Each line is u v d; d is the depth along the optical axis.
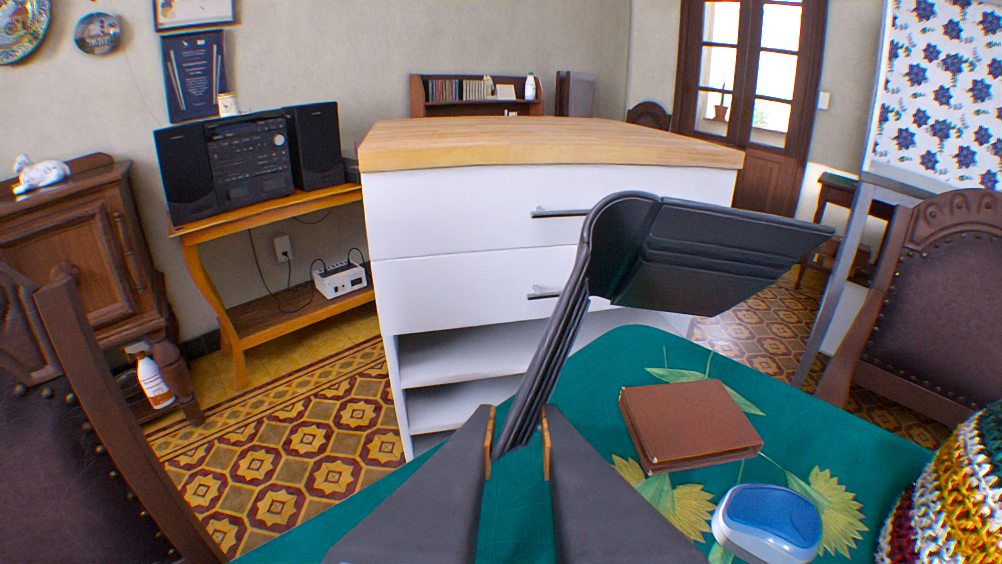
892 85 1.367
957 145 1.206
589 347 0.448
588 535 0.060
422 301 0.749
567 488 0.075
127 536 0.281
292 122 1.309
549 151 0.663
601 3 2.603
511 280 0.773
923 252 0.554
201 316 1.527
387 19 1.649
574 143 0.666
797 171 2.409
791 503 0.220
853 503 0.237
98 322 0.860
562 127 0.909
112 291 0.890
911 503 0.178
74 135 0.943
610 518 0.064
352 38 1.578
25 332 0.214
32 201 0.640
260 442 1.182
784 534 0.201
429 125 0.926
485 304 0.783
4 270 0.198
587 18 2.560
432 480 0.079
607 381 0.398
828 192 1.893
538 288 0.775
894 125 1.429
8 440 0.196
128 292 0.915
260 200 1.278
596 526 0.062
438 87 1.867
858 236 1.038
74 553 0.235
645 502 0.068
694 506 0.262
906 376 0.603
